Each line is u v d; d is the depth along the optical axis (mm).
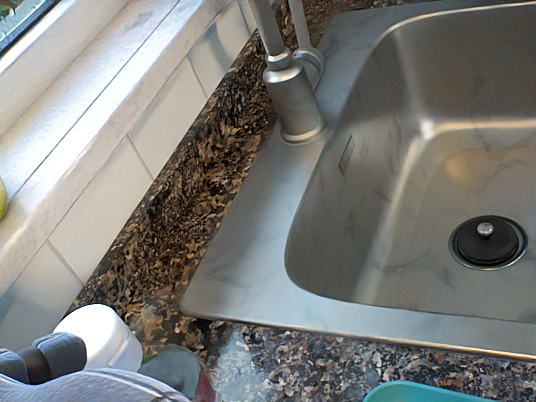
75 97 638
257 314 578
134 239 651
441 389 451
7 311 538
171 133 734
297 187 689
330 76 830
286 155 737
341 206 756
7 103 634
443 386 476
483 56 877
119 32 724
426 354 499
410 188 900
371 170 843
